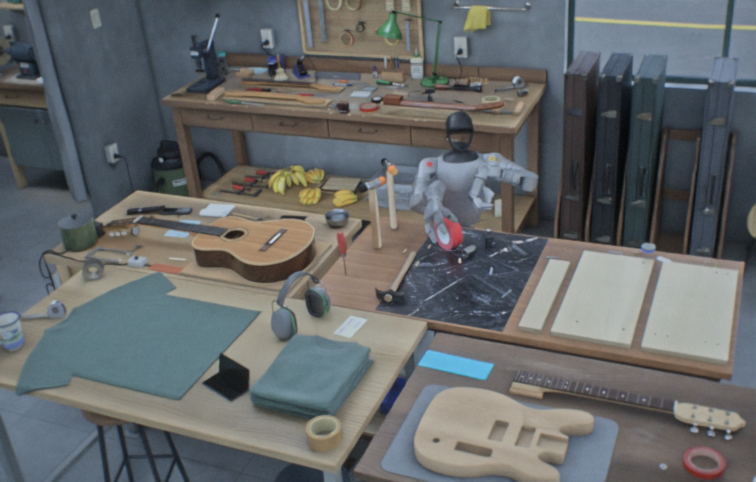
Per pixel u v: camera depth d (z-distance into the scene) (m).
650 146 4.483
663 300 3.015
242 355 2.949
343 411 2.651
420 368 2.810
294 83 5.222
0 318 3.076
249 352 2.961
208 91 5.313
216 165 6.256
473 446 2.416
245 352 2.963
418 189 3.522
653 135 4.448
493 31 4.974
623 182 4.941
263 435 2.583
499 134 4.537
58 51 5.339
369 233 3.651
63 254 3.695
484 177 3.444
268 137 5.956
